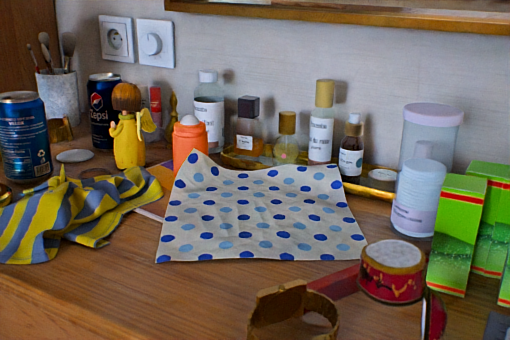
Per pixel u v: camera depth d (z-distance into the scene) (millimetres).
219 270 508
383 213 642
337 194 680
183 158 692
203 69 811
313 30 757
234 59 840
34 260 510
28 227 543
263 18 790
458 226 454
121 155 737
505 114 665
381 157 769
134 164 745
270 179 720
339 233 585
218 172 723
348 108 769
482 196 436
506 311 458
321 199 669
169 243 550
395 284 362
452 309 459
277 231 576
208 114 804
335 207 648
